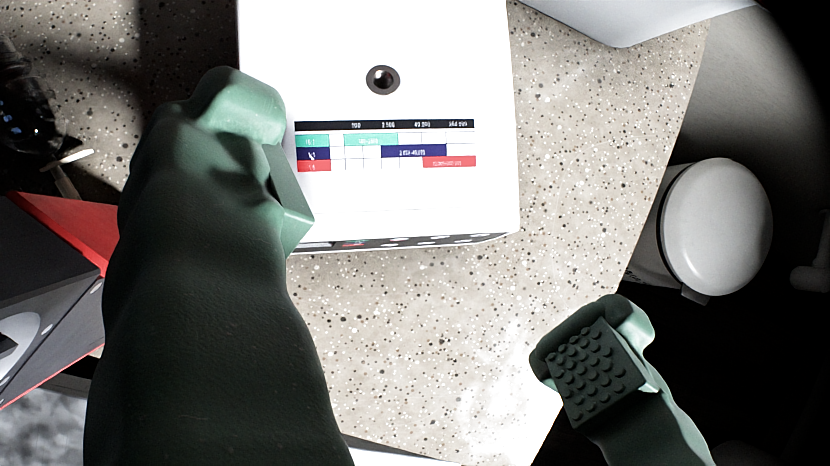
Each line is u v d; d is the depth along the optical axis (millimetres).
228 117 69
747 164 816
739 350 1370
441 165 192
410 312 253
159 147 56
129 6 219
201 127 67
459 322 257
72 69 218
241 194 57
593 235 264
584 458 1318
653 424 85
